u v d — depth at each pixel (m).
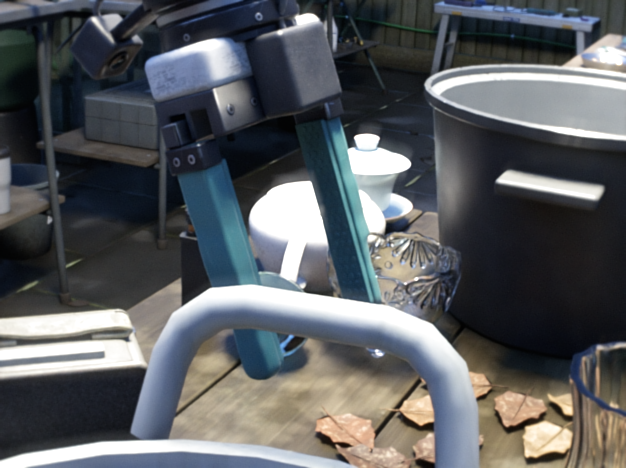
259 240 0.943
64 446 0.562
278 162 4.301
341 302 0.360
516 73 1.003
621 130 0.996
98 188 3.868
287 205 0.934
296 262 0.898
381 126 4.992
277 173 4.145
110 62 0.491
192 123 0.429
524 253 0.806
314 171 0.494
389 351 0.353
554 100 1.009
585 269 0.791
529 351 0.845
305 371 0.798
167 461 0.368
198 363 0.803
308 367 0.805
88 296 2.896
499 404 0.745
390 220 1.093
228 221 0.431
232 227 0.432
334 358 0.821
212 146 0.424
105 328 0.578
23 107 3.855
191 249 0.848
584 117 1.009
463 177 0.832
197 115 0.431
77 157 4.152
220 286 0.441
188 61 0.417
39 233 3.134
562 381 0.795
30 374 0.541
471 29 6.226
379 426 0.727
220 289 0.373
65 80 4.096
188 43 0.427
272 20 0.427
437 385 0.346
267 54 0.423
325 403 0.750
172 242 3.343
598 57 1.897
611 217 0.768
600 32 5.878
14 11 2.349
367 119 5.122
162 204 3.235
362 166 1.087
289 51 0.419
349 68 6.466
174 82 0.426
